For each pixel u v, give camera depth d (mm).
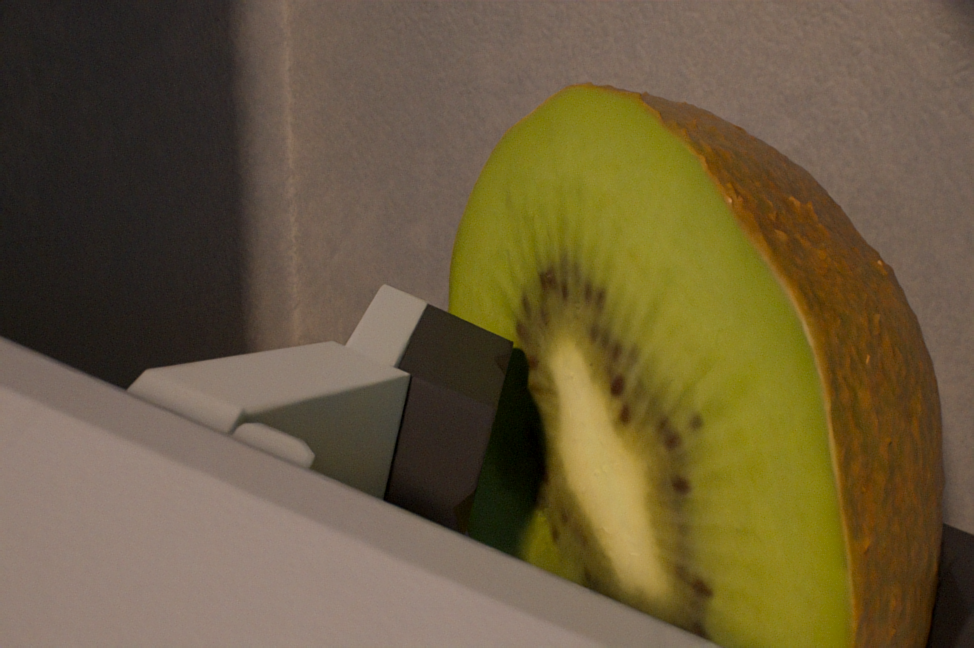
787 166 92
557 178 97
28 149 109
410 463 90
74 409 51
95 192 118
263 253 147
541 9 127
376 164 139
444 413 88
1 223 106
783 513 78
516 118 130
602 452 95
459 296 113
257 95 144
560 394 99
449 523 91
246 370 77
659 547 90
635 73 123
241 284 145
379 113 138
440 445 89
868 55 112
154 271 128
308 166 144
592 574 98
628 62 123
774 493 79
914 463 81
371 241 141
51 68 111
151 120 126
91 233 118
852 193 115
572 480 99
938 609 92
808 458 76
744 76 118
